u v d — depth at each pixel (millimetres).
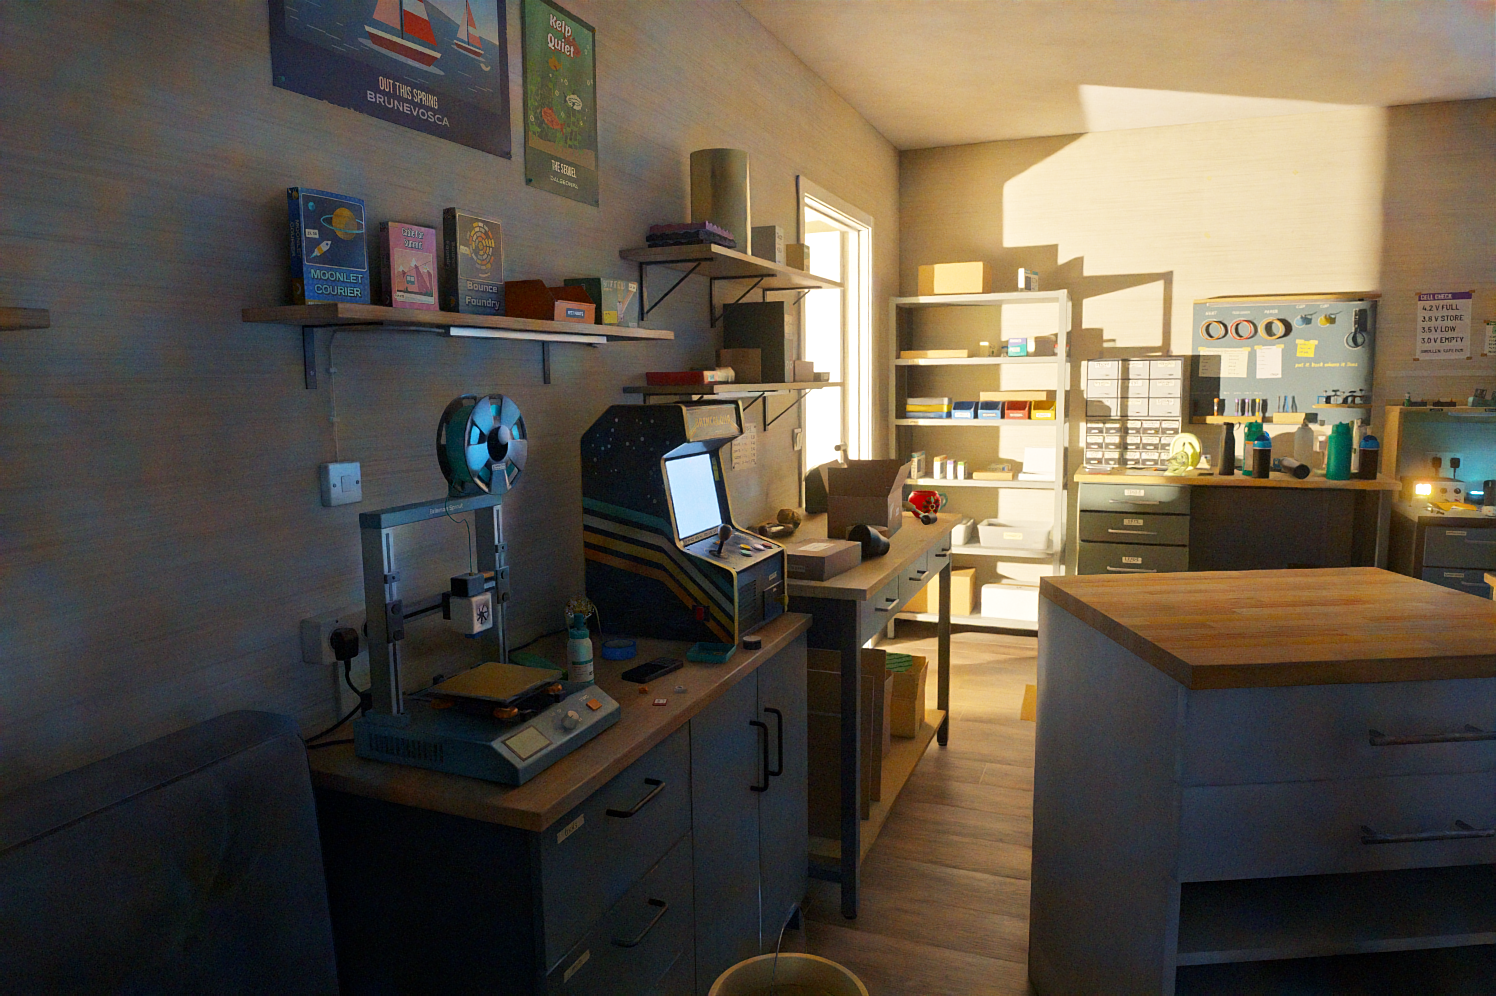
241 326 1391
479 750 1328
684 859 1676
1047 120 4483
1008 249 4921
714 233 2432
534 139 2043
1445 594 1814
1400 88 3961
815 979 1803
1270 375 4522
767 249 2876
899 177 5084
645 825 1535
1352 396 4404
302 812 1260
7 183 1087
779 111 3401
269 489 1448
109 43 1191
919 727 3297
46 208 1129
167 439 1289
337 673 1572
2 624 1100
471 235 1749
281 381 1461
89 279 1182
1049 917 2011
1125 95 4079
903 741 3203
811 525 3228
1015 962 2206
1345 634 1551
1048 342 4739
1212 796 1443
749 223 2672
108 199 1200
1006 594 4781
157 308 1268
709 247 2302
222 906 1144
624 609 2073
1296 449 4272
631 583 2059
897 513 3071
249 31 1382
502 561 1612
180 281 1298
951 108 4270
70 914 975
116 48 1199
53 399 1146
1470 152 4135
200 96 1313
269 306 1436
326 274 1458
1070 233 4800
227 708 1390
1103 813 1728
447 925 1336
